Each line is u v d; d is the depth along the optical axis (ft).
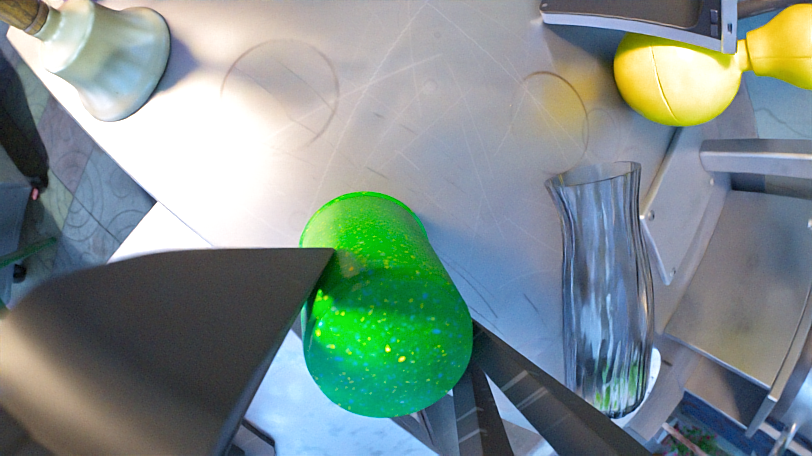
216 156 0.449
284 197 0.497
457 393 0.268
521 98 0.556
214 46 0.395
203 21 0.373
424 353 0.236
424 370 0.240
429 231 0.576
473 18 0.491
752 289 0.640
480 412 0.237
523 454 2.185
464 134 0.547
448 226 0.583
